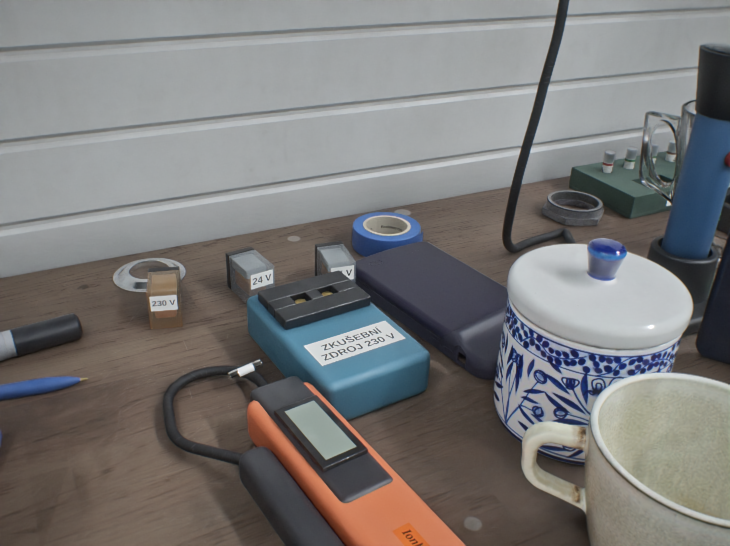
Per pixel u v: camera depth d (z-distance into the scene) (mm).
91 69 503
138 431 386
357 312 444
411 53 615
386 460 373
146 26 507
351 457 333
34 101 495
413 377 409
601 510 282
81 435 382
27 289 513
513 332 369
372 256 539
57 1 475
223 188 591
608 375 341
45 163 517
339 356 402
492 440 389
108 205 553
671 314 340
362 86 608
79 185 536
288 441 346
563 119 730
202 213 592
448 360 453
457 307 478
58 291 512
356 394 390
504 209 668
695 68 790
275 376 433
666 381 319
